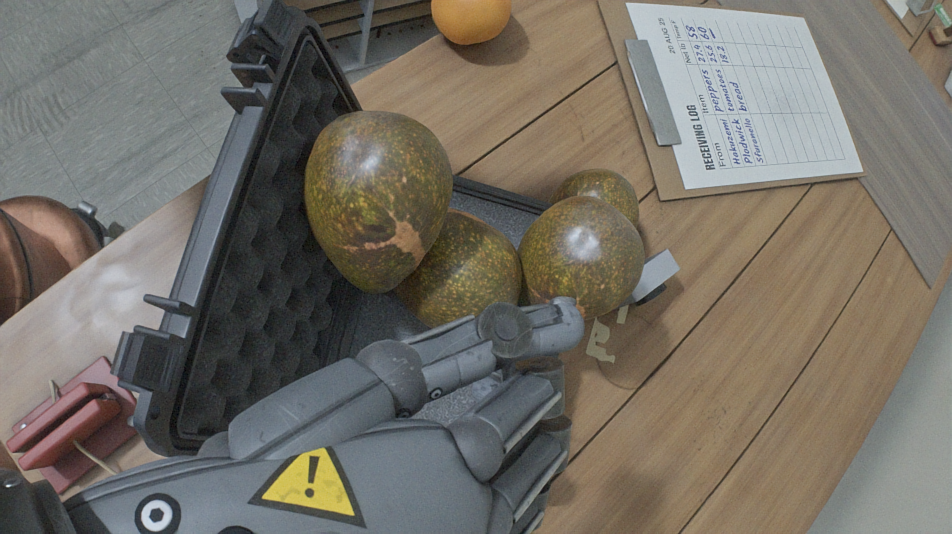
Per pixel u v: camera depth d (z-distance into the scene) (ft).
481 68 1.711
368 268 0.904
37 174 3.824
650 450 1.538
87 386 1.083
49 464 1.095
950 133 2.351
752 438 1.633
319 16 3.990
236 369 0.810
